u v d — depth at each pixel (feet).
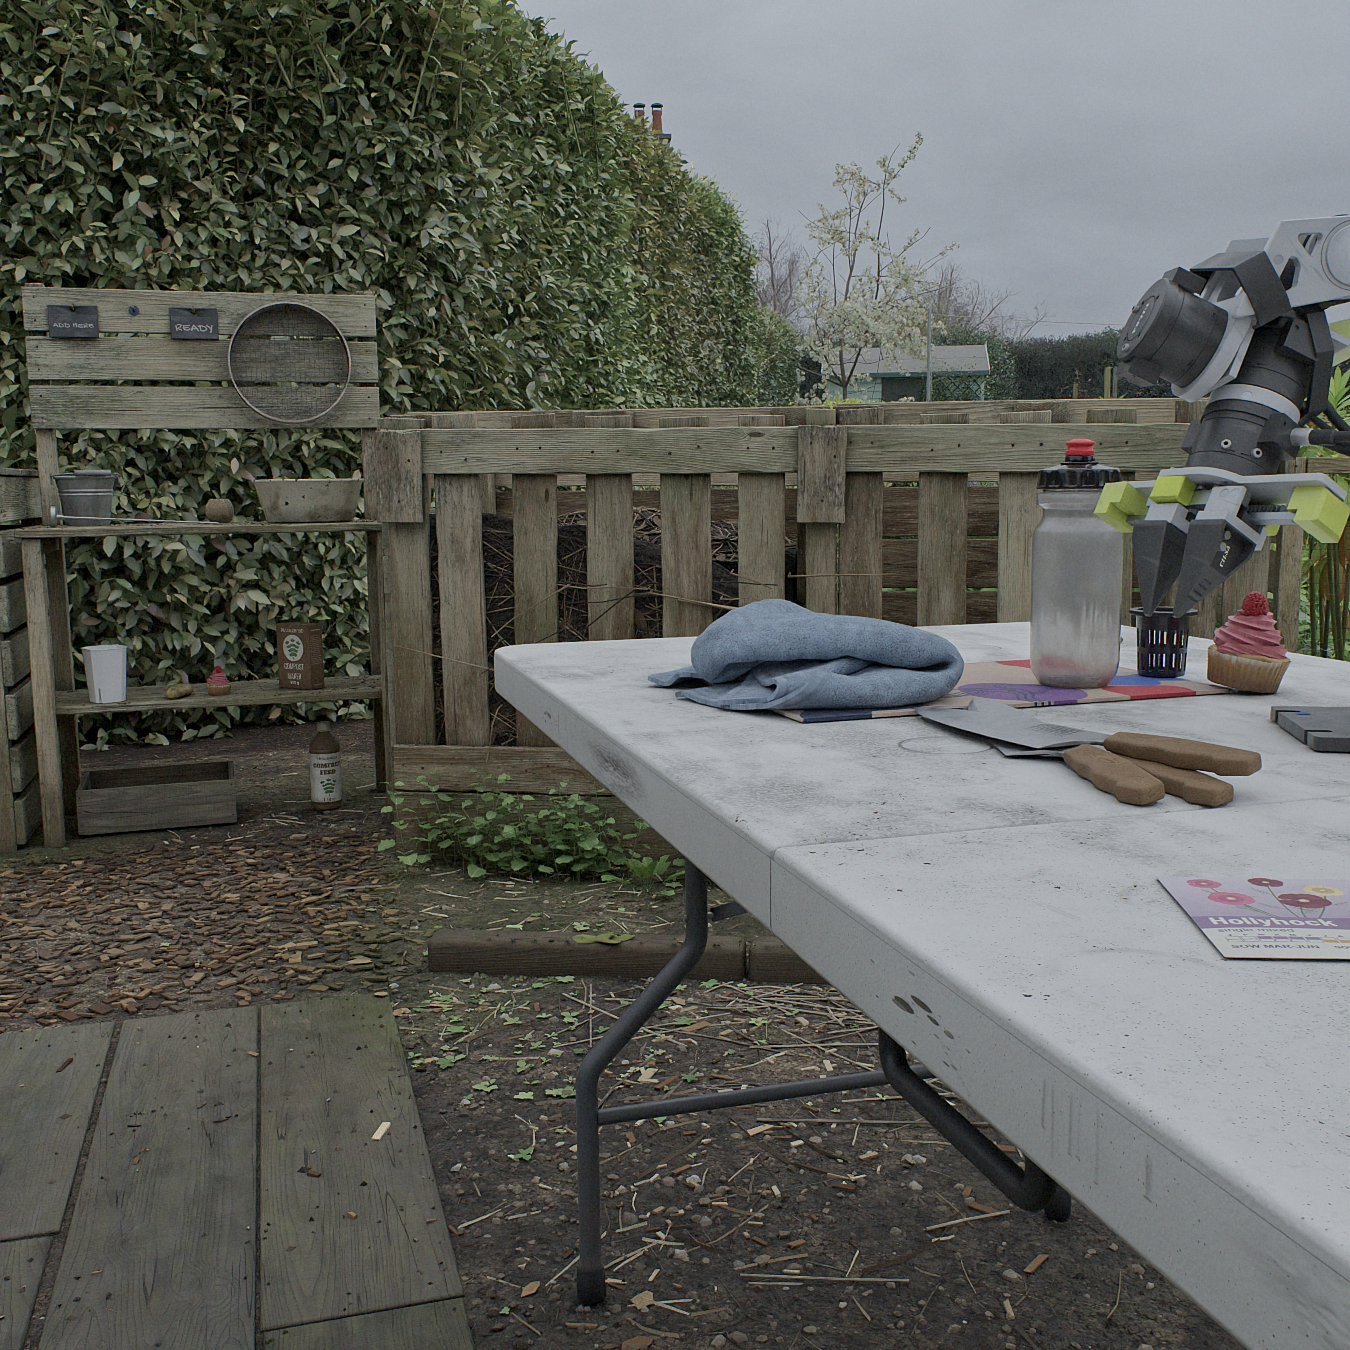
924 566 10.436
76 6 15.312
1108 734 2.893
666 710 3.610
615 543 10.774
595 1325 5.048
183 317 12.657
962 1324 5.036
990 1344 4.914
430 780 11.201
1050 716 3.449
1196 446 2.944
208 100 16.046
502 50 18.446
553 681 4.163
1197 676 4.104
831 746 3.095
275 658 17.646
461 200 19.261
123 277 15.542
